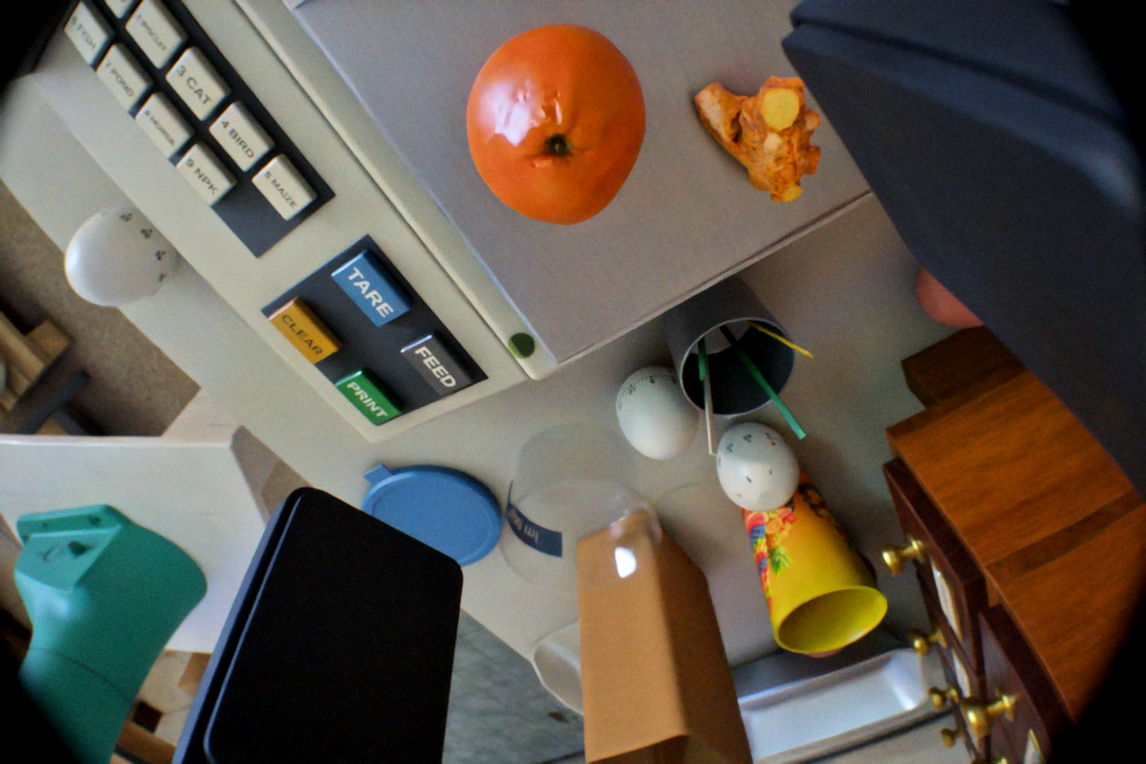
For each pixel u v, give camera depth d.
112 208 0.291
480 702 2.448
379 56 0.180
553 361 0.251
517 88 0.149
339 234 0.249
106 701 0.395
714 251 0.222
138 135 0.229
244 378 0.391
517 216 0.212
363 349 0.290
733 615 0.566
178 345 0.374
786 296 0.365
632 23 0.177
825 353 0.391
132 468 0.456
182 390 1.473
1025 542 0.242
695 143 0.199
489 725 2.585
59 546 0.477
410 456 0.435
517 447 0.432
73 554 0.458
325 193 0.235
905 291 0.364
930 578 0.342
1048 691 0.201
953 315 0.318
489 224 0.214
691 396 0.330
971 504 0.272
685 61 0.183
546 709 2.496
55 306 1.316
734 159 0.202
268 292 0.277
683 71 0.185
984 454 0.287
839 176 0.206
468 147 0.198
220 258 0.267
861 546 0.512
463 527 0.468
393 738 0.064
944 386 0.356
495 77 0.153
